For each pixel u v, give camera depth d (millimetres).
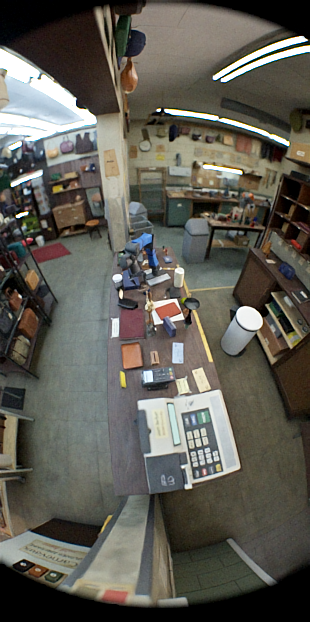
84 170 3191
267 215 4793
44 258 3472
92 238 4020
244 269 2184
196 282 2858
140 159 3318
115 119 874
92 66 182
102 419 1456
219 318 2347
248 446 1225
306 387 1155
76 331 2174
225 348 1950
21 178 2741
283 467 973
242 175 3754
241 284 2325
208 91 982
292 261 1673
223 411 649
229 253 3555
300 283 1547
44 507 653
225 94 972
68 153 2815
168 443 513
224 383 1726
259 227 2931
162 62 475
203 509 812
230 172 3716
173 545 513
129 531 270
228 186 4041
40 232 3830
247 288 2183
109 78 297
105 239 3945
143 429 436
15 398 1437
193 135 2853
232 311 1716
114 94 478
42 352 1924
